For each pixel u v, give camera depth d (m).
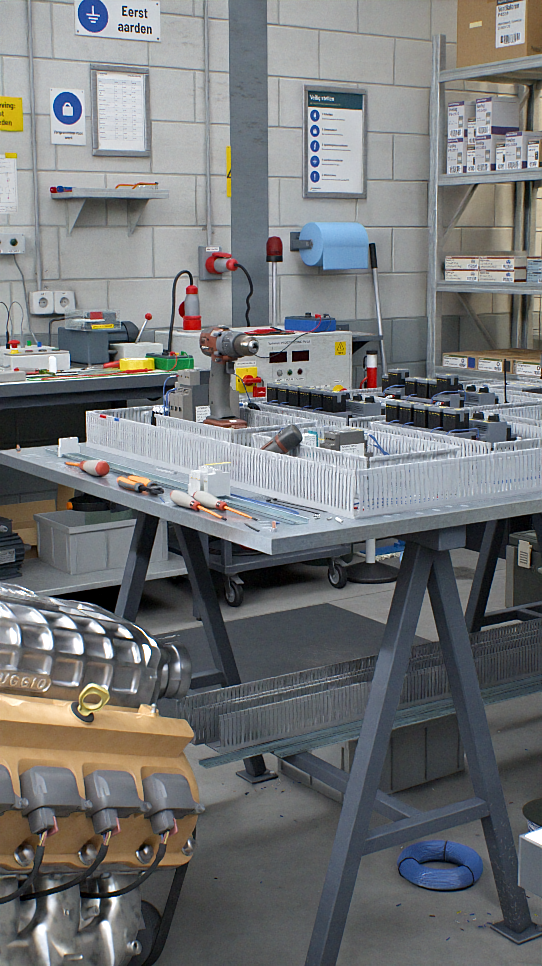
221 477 2.342
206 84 5.216
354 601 5.013
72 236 5.003
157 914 2.462
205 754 3.511
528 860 0.958
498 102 5.465
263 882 2.802
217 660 3.242
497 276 5.526
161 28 5.093
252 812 3.149
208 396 2.906
